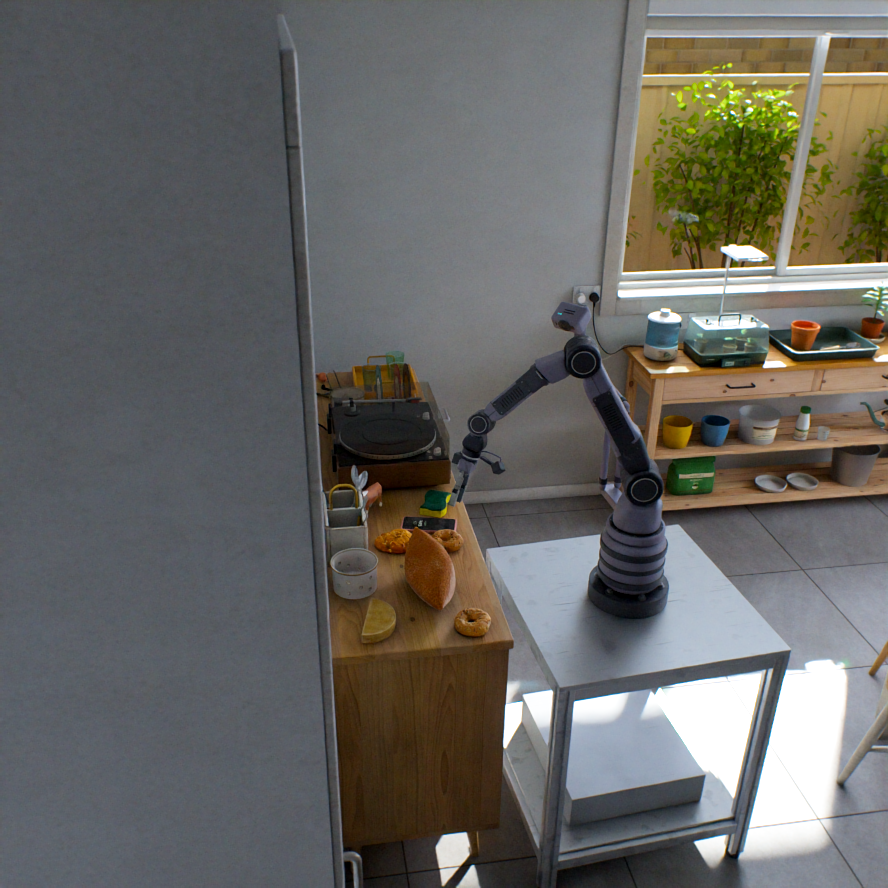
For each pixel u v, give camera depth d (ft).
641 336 13.163
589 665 7.065
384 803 7.592
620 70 11.427
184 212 2.166
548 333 12.914
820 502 14.096
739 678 10.520
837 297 13.324
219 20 1.994
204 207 2.168
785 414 14.163
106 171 2.098
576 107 11.550
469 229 12.053
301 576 2.689
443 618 7.203
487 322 12.694
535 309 12.717
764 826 8.685
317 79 10.930
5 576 2.537
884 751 8.819
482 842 8.494
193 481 2.493
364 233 11.862
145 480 2.469
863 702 10.184
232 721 2.900
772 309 13.293
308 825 3.165
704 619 7.585
